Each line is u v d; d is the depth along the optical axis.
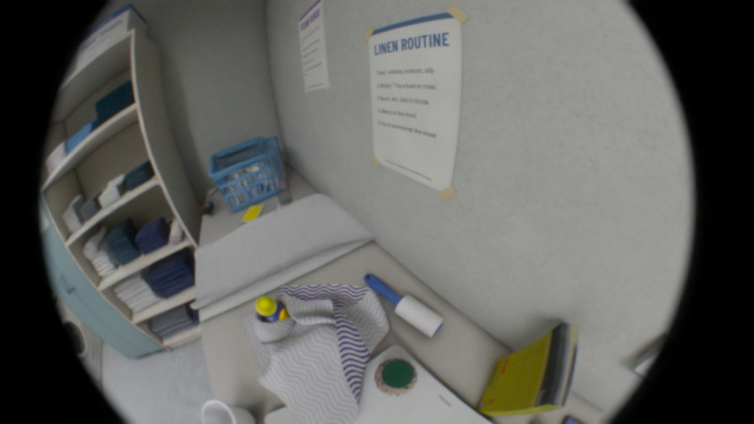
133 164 0.625
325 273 0.527
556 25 0.086
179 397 0.451
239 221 0.746
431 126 0.302
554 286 0.195
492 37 0.159
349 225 0.661
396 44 0.277
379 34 0.292
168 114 0.696
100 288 0.312
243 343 0.333
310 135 0.763
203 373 0.707
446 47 0.215
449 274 0.396
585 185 0.136
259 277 0.464
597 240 0.130
